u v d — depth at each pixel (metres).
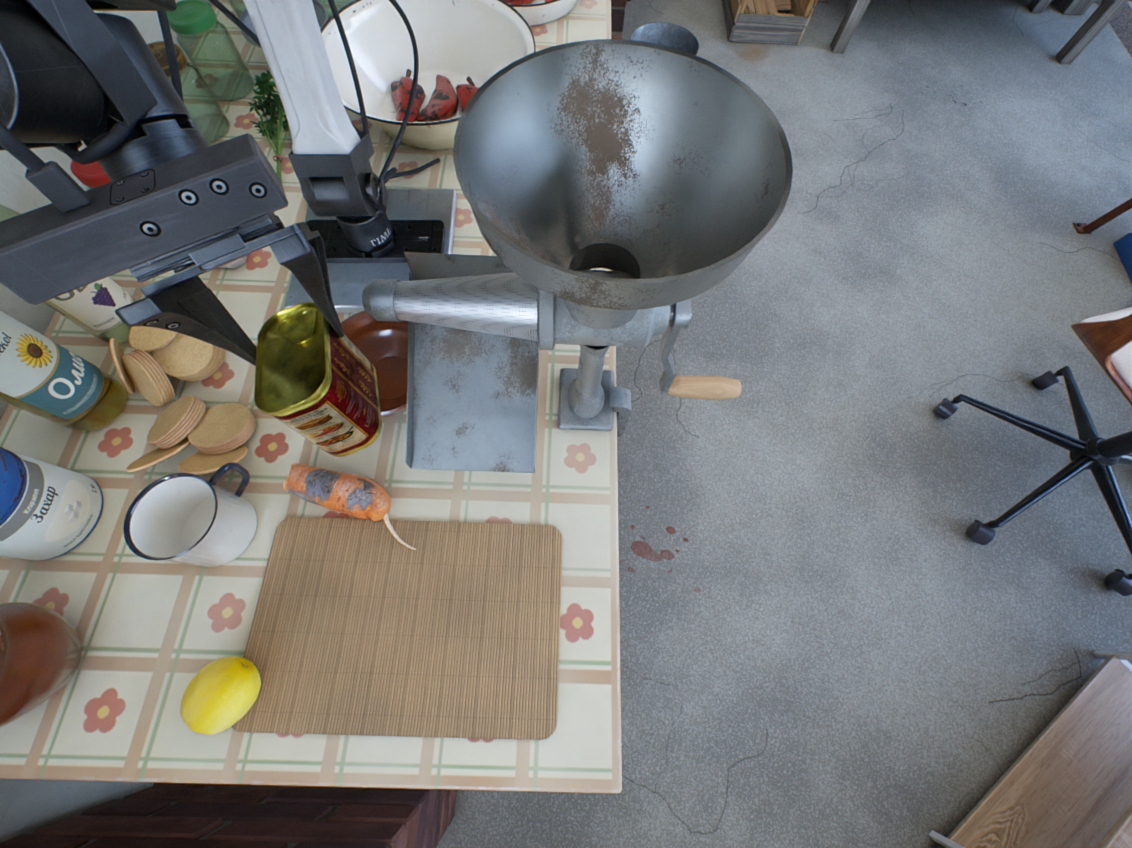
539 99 0.356
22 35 0.204
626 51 0.343
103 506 0.570
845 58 2.184
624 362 1.557
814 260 1.737
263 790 0.851
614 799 1.117
